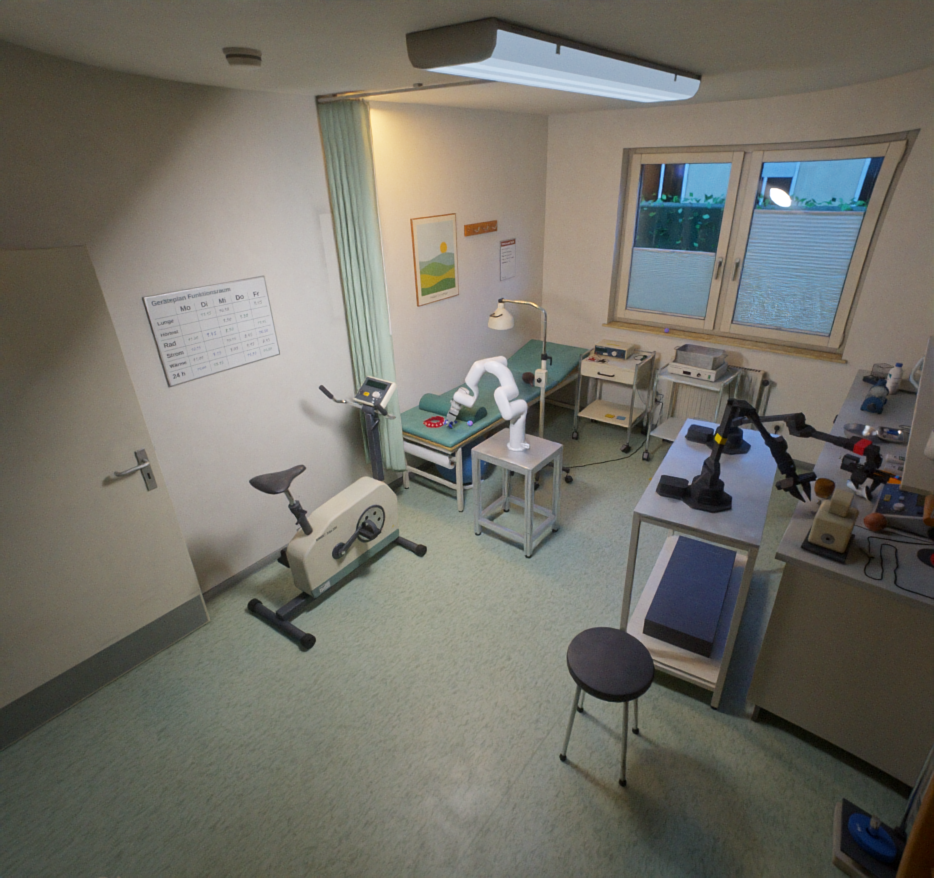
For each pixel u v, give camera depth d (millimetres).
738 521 2200
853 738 2185
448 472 4064
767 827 2073
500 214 4390
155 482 2584
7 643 2320
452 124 3728
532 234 4817
